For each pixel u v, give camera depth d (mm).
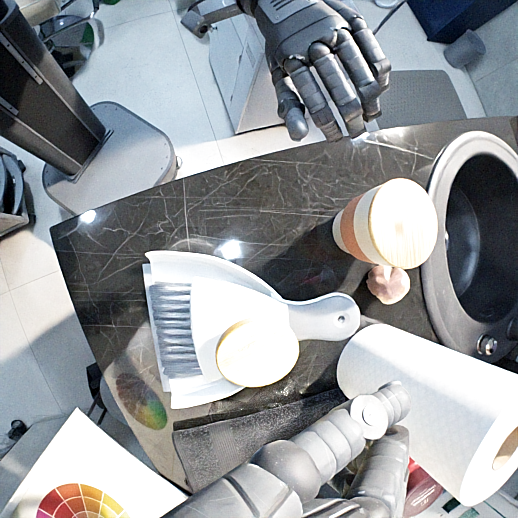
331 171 352
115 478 257
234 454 314
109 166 890
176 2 1126
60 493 179
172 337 307
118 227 305
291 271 345
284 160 339
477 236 609
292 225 344
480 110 1539
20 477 625
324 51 137
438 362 228
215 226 326
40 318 1072
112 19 1067
